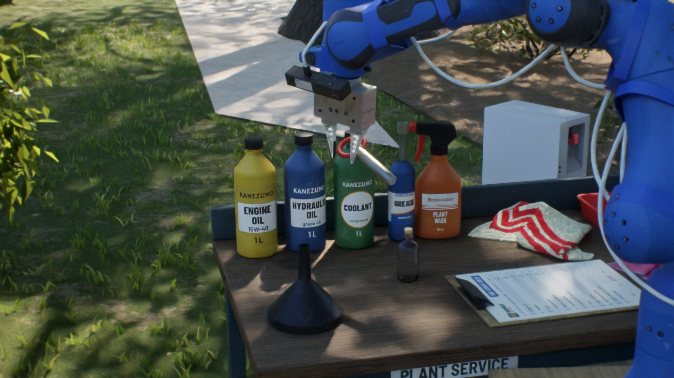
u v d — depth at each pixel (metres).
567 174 3.953
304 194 2.041
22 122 3.464
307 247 1.746
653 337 1.435
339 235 2.100
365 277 1.961
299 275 1.761
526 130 3.967
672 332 1.415
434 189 2.116
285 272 1.988
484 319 1.773
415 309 1.822
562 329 1.741
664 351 1.428
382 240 2.147
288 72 1.834
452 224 2.144
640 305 1.459
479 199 2.263
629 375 1.490
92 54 8.694
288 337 1.722
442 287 1.913
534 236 2.111
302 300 1.746
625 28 1.410
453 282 1.924
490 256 2.057
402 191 2.097
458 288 1.891
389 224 2.136
